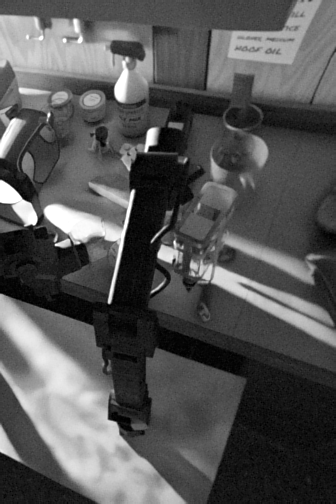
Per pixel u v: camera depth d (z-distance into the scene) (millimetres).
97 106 1307
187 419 974
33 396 1095
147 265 651
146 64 1234
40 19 1235
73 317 1433
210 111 1241
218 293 1038
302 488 1524
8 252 817
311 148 1123
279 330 964
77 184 1287
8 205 1311
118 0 771
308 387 1045
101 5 795
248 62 1084
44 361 1124
